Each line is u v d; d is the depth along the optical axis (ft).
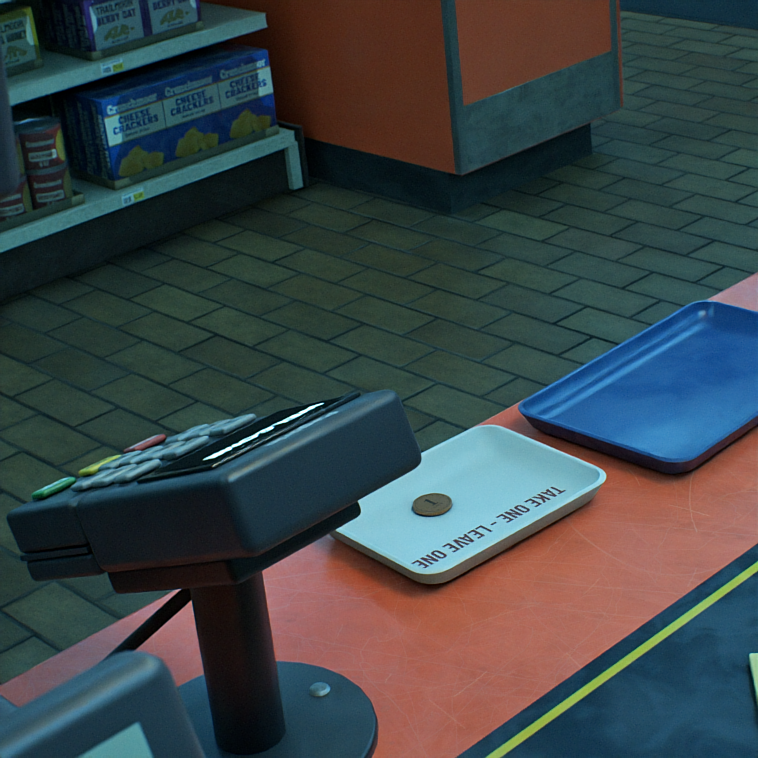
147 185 12.332
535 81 12.720
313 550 2.657
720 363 3.106
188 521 1.870
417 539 2.642
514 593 2.502
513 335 10.641
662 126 14.107
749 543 2.571
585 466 2.736
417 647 2.399
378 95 12.748
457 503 2.731
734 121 14.070
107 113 12.020
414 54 12.309
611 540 2.611
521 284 11.359
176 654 2.433
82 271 12.235
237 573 1.917
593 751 2.154
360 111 12.961
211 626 2.109
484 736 2.208
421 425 9.651
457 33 12.022
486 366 10.272
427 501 2.728
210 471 1.838
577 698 2.255
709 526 2.624
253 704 2.158
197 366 10.615
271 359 10.617
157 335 11.097
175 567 2.000
